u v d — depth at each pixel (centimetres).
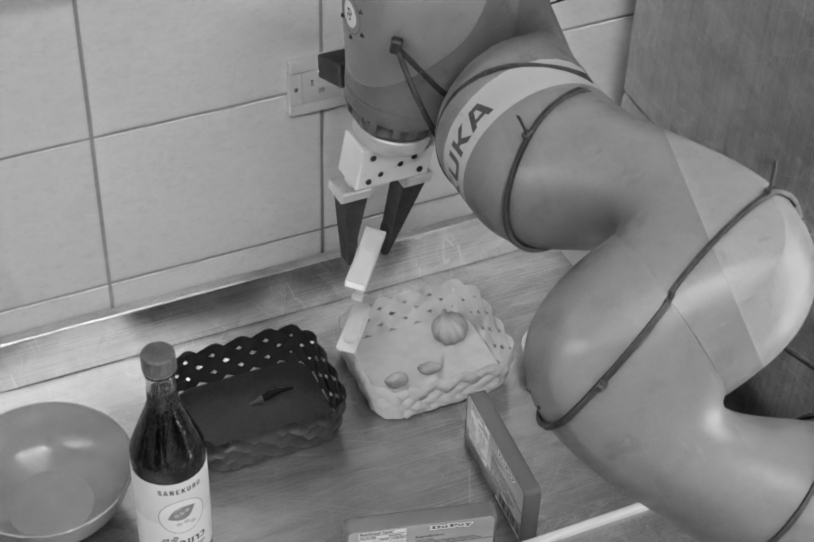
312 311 193.5
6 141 163.5
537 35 129.2
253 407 181.4
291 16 168.2
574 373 111.1
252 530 169.3
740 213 111.3
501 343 186.5
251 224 184.1
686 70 174.2
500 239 199.9
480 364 187.4
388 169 151.4
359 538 160.5
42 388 183.0
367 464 176.4
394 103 141.9
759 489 112.3
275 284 189.0
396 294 196.2
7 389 182.2
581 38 186.8
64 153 167.4
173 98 168.6
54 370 183.3
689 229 111.4
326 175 184.1
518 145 121.1
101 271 179.4
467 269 199.8
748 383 178.9
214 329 189.6
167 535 160.6
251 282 187.2
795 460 113.4
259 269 189.1
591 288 111.6
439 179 191.7
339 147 182.3
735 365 111.3
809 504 112.4
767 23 157.8
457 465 176.7
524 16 138.6
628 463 112.5
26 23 156.0
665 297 109.5
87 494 170.2
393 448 178.2
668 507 114.1
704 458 112.0
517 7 139.5
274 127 176.5
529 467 176.8
